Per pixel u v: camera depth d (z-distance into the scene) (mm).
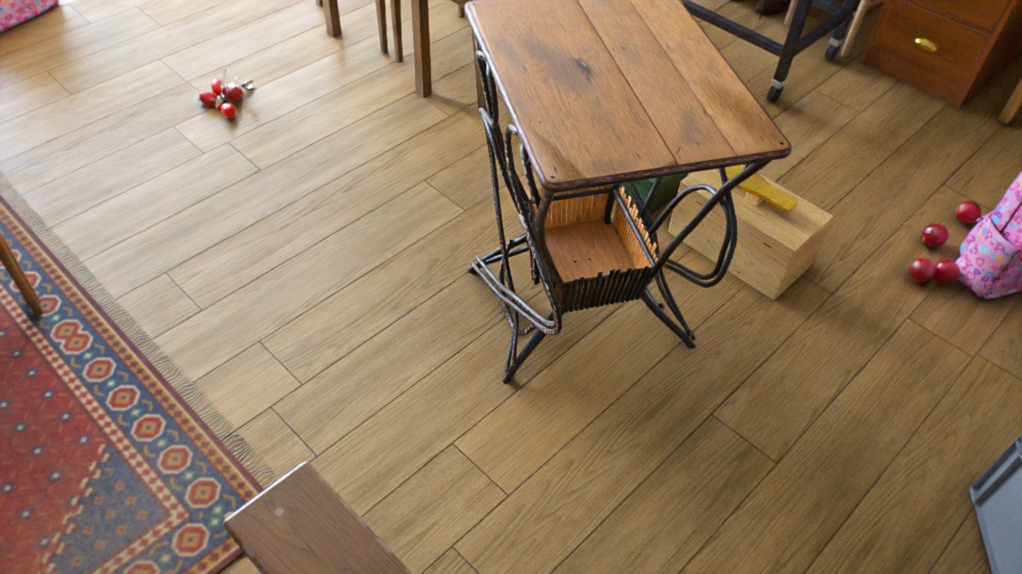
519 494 1897
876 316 2301
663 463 1965
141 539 1785
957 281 2402
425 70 2829
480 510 1867
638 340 2211
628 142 1546
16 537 1778
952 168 2750
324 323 2211
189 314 2214
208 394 2048
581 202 2199
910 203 2624
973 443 2035
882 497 1926
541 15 1837
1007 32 2836
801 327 2264
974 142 2849
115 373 2071
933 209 2609
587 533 1840
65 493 1850
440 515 1855
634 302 2301
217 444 1947
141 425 1974
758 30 3287
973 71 2869
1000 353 2228
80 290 2247
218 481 1884
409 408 2041
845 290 2362
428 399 2061
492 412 2043
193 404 2027
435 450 1965
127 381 2056
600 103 1625
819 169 2721
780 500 1911
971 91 2964
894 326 2279
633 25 1823
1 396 2013
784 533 1857
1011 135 2884
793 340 2232
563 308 2042
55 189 2522
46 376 2057
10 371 2063
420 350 2162
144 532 1796
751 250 2287
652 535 1842
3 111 2766
